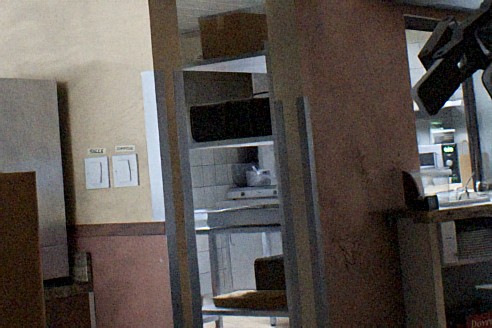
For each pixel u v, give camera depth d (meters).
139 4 2.786
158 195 2.693
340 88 4.721
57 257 2.784
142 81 2.757
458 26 0.694
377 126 4.931
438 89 0.665
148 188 2.718
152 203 2.704
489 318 4.636
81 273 2.815
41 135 2.816
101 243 2.809
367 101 4.895
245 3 7.986
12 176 0.542
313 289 4.359
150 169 2.717
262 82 8.895
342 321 4.422
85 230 2.844
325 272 4.381
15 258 0.534
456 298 4.944
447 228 4.644
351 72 4.822
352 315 4.492
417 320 4.734
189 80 9.926
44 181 2.795
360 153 4.766
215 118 4.816
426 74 0.668
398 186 4.998
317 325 4.332
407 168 5.098
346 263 4.521
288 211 4.471
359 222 4.661
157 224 2.681
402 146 5.092
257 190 8.178
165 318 2.646
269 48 4.617
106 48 2.852
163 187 2.689
